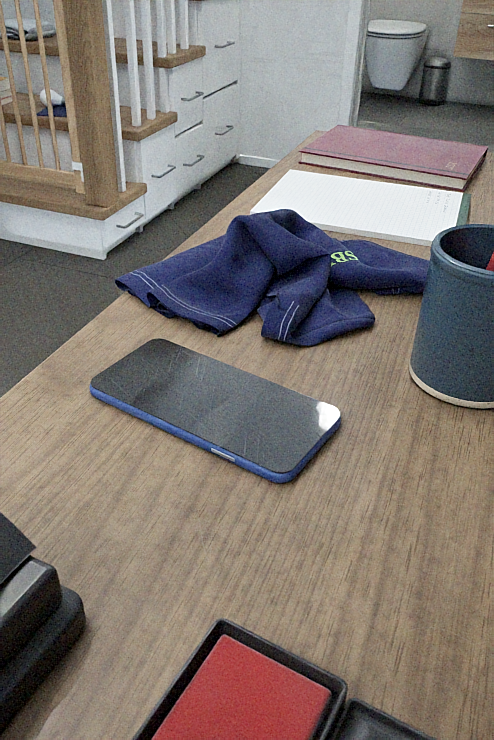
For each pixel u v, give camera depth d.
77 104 2.033
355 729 0.257
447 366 0.419
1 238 2.430
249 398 0.418
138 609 0.301
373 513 0.353
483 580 0.319
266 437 0.388
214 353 0.476
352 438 0.403
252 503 0.357
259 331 0.502
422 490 0.368
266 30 2.863
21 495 0.357
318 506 0.356
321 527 0.344
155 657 0.282
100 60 1.976
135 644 0.287
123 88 2.509
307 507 0.355
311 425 0.398
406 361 0.473
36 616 0.268
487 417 0.423
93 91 1.991
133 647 0.286
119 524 0.342
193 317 0.496
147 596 0.307
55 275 2.205
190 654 0.284
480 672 0.280
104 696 0.268
